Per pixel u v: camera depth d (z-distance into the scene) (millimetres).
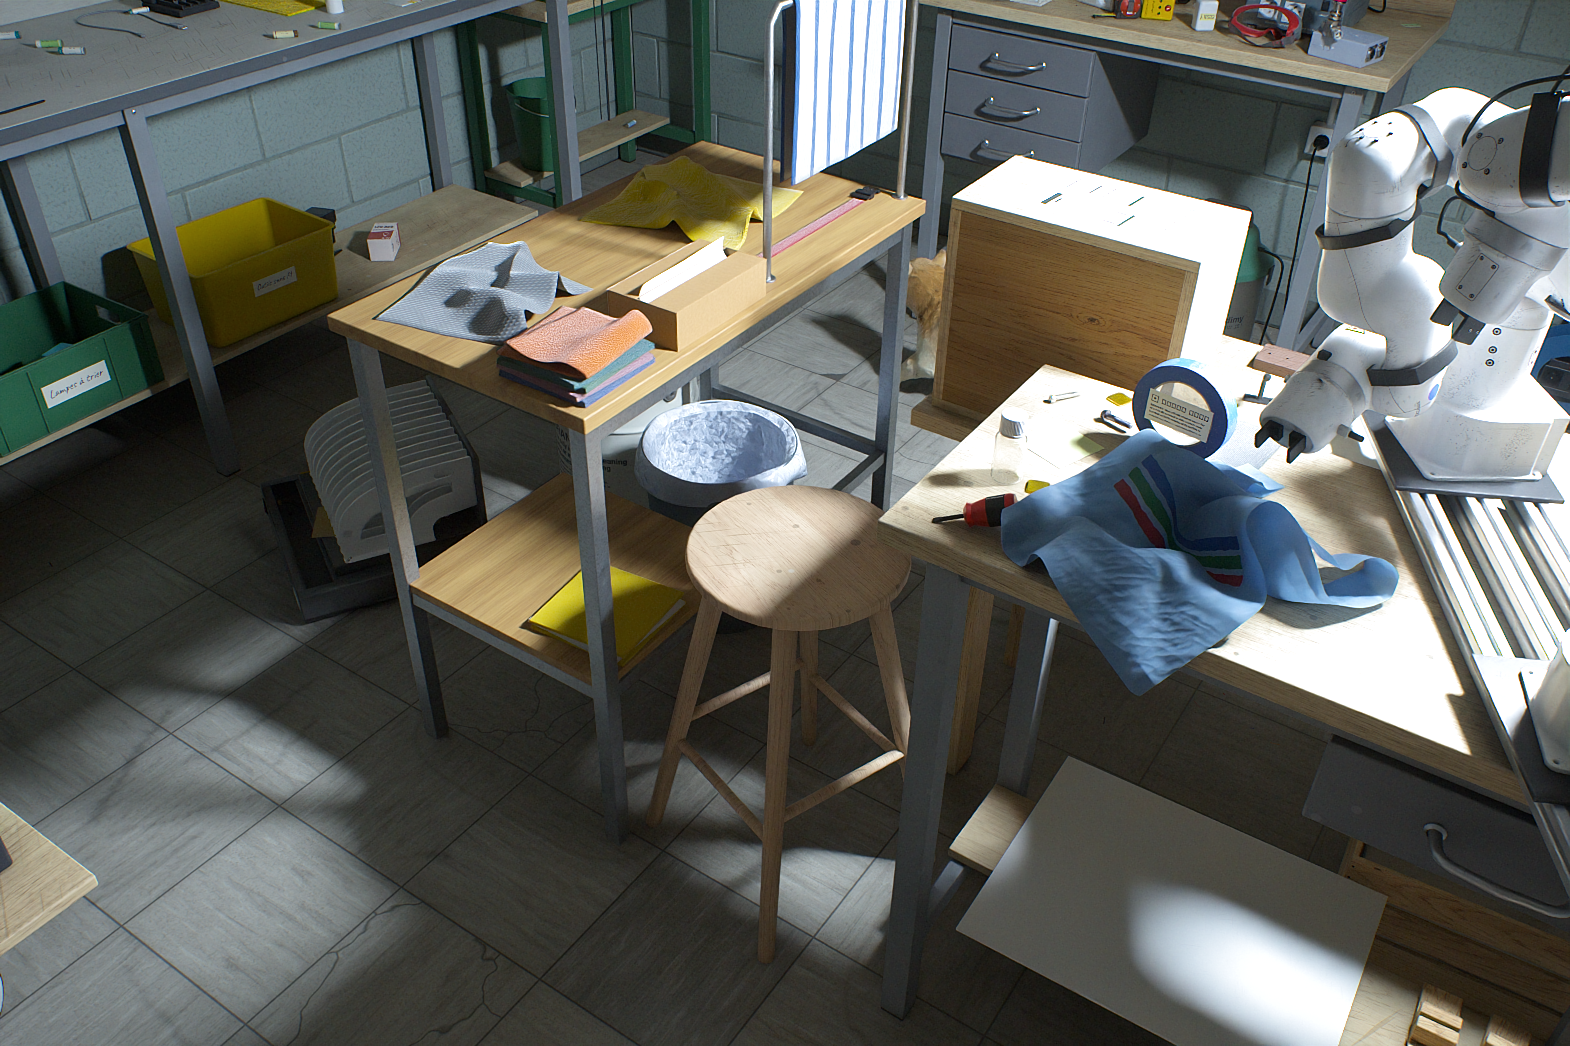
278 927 2042
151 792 2259
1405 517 1430
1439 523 1384
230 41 2768
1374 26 3053
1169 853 1953
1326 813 1307
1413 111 1200
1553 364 3245
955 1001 1961
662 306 1796
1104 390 1655
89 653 2541
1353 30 2842
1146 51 3022
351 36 2863
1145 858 1944
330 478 2688
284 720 2406
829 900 2106
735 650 2588
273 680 2491
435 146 3920
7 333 2969
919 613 2692
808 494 1945
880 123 2111
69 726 2382
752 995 1962
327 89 3592
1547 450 1431
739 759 2351
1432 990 1764
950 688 1554
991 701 2486
